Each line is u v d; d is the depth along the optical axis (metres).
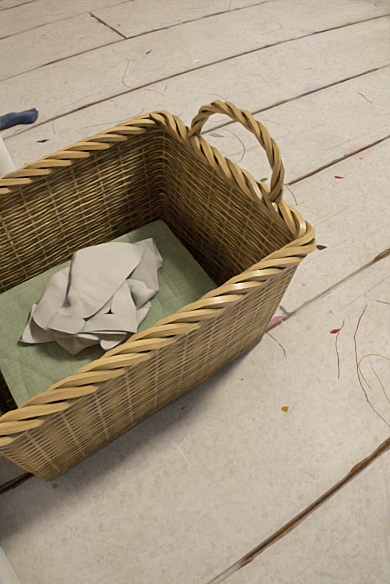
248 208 0.519
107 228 0.628
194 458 0.531
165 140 0.583
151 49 1.037
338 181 0.795
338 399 0.574
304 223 0.463
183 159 0.572
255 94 0.938
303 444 0.542
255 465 0.528
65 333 0.487
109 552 0.471
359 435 0.549
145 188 0.626
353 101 0.939
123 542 0.477
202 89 0.943
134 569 0.462
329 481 0.518
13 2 1.204
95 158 0.548
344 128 0.883
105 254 0.540
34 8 1.175
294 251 0.443
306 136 0.863
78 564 0.462
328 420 0.559
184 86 0.948
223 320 0.456
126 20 1.125
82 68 0.986
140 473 0.520
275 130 0.870
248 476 0.521
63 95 0.925
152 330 0.391
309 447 0.540
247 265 0.567
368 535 0.483
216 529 0.487
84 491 0.506
